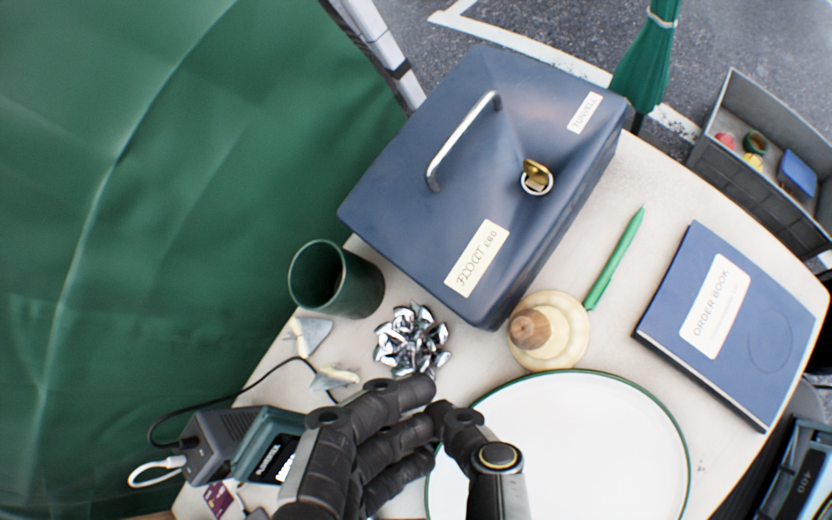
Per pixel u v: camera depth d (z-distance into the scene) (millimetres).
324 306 306
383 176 313
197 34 246
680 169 301
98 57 179
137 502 545
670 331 260
